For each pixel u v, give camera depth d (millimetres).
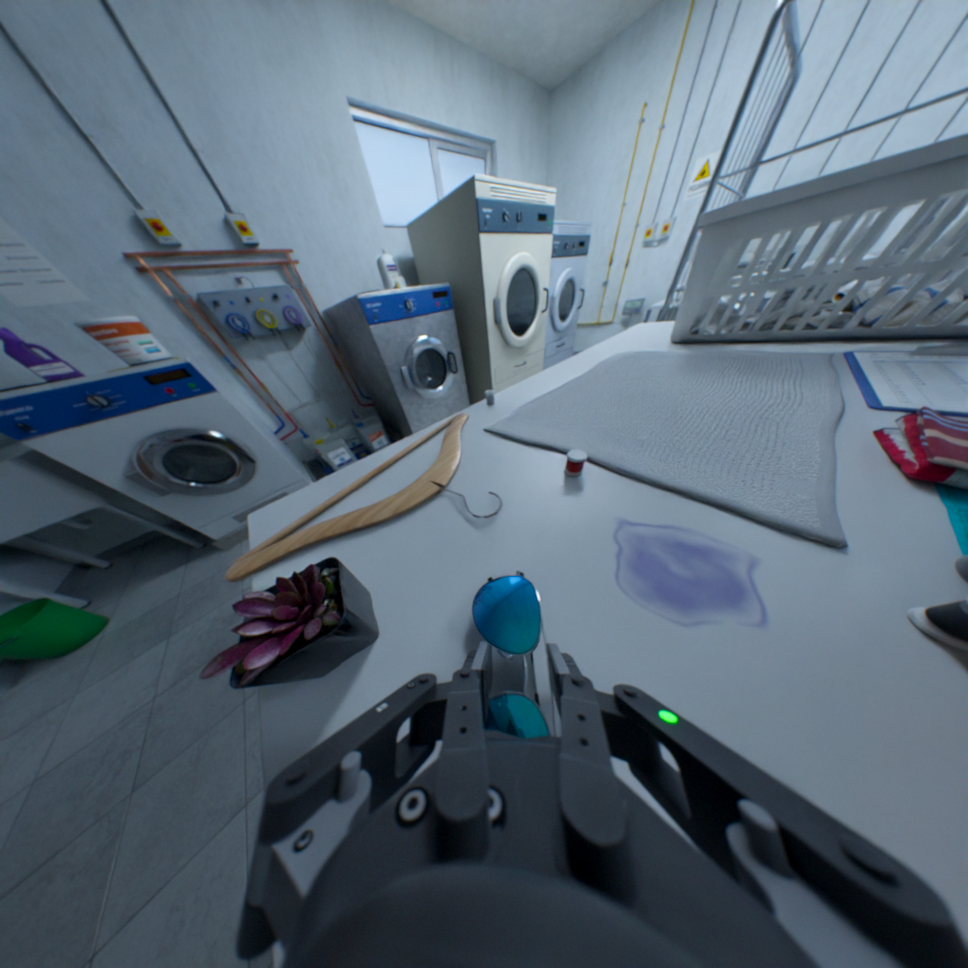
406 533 237
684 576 163
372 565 212
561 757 50
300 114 1371
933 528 163
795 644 127
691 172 1987
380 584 195
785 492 200
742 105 642
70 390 916
